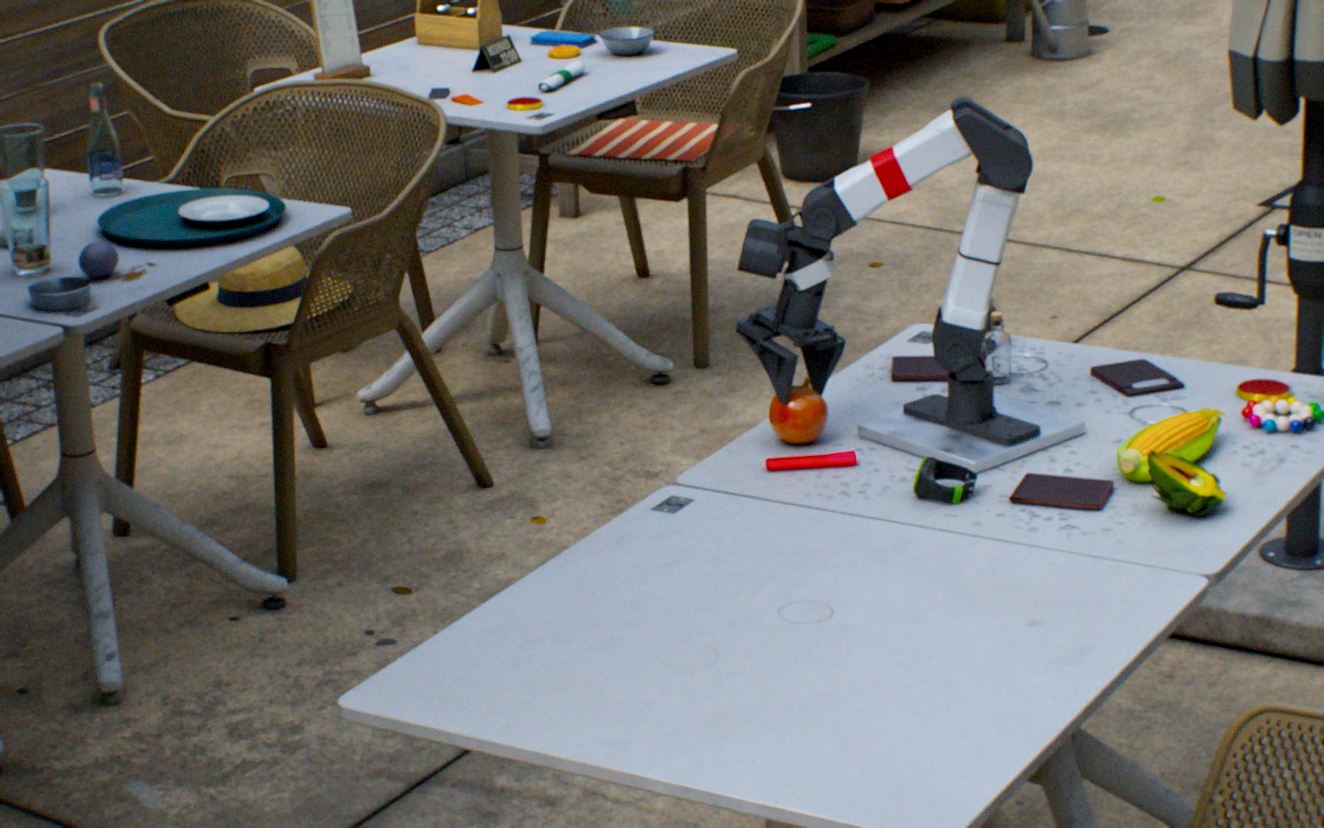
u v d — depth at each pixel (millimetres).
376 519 5802
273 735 4881
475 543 5659
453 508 5842
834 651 3312
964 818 2916
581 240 7643
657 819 4539
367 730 4884
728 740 3106
